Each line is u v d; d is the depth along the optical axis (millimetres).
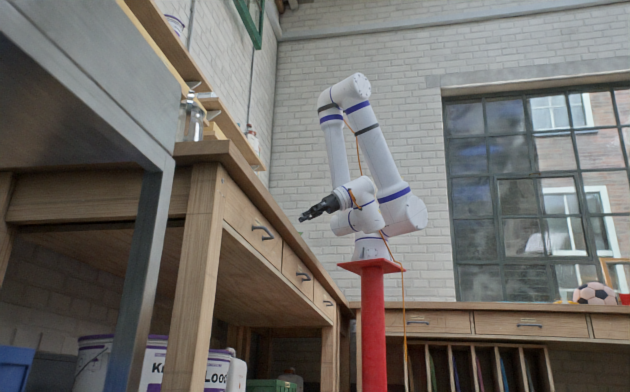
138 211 983
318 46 4743
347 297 3858
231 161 1346
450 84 4364
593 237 3881
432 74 4431
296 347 3791
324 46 4731
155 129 982
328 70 4628
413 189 4081
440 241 3891
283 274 1945
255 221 1629
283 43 4822
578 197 4002
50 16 726
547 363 3053
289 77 4672
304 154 4362
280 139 4456
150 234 961
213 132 2729
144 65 957
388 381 3603
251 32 3668
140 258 947
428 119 4280
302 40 4798
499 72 4326
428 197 4035
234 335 3086
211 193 1312
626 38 4244
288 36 4778
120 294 2138
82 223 1461
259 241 1663
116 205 1369
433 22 4564
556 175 4090
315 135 4408
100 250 1592
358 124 2348
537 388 3305
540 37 4381
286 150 4406
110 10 864
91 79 806
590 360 3460
